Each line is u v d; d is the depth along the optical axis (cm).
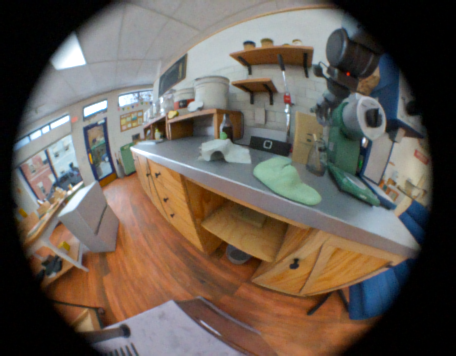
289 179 16.8
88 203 39.9
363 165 13.7
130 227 97.1
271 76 39.4
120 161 219.3
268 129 61.8
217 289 52.3
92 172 135.6
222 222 58.4
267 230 51.1
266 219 58.1
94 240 35.8
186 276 61.4
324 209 12.2
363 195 8.3
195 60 57.5
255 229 52.8
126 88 127.8
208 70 60.7
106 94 80.2
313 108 16.5
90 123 80.3
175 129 87.4
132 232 91.3
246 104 62.9
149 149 63.0
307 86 28.6
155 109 91.0
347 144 17.8
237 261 66.6
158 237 95.0
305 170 26.5
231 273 66.4
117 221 93.9
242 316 26.2
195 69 65.5
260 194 19.0
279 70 32.8
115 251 56.9
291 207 15.8
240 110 68.2
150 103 234.3
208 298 43.7
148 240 88.3
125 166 218.5
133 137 237.2
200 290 50.4
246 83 40.3
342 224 8.5
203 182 28.2
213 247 83.6
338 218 9.4
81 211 26.2
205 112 52.7
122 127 191.9
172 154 42.0
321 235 13.3
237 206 65.4
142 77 123.0
